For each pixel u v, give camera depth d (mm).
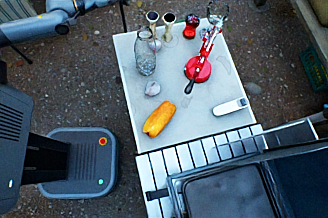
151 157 749
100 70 1702
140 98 811
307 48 1752
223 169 637
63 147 1193
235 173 650
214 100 826
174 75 847
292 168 599
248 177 648
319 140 468
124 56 859
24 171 815
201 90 835
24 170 817
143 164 740
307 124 564
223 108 789
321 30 1445
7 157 443
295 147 525
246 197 631
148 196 680
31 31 637
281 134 680
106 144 1291
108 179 1234
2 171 428
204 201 621
